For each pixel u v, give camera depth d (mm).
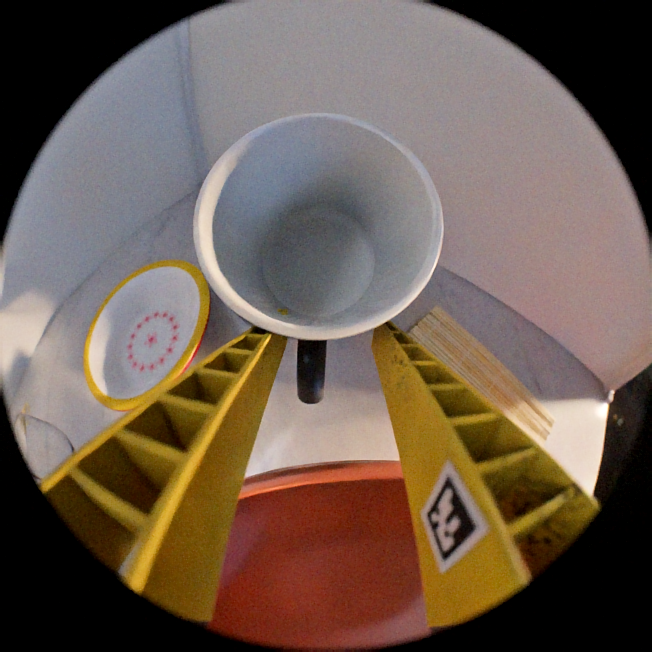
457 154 210
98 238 343
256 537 133
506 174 187
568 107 62
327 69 195
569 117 71
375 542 142
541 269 230
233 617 65
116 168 293
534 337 275
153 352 255
